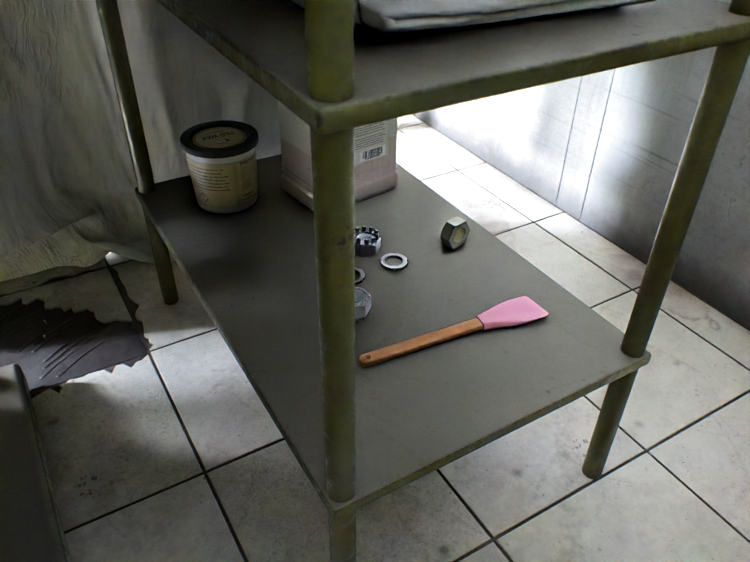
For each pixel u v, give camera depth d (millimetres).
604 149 1575
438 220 1192
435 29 589
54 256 1522
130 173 1428
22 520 931
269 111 1353
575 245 1628
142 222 1603
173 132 1335
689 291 1499
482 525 1008
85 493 1038
